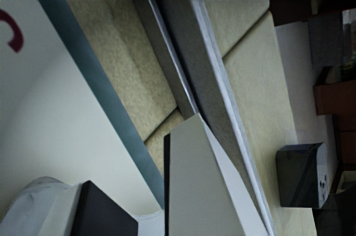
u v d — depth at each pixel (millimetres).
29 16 149
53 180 147
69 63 168
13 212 141
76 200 62
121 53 196
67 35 166
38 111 156
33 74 153
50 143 162
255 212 57
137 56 207
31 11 150
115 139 196
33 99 153
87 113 178
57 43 162
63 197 64
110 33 189
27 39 149
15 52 145
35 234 153
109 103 191
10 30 143
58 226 58
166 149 57
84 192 62
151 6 199
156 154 228
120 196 202
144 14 204
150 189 224
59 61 163
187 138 54
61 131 166
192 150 51
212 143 53
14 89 146
